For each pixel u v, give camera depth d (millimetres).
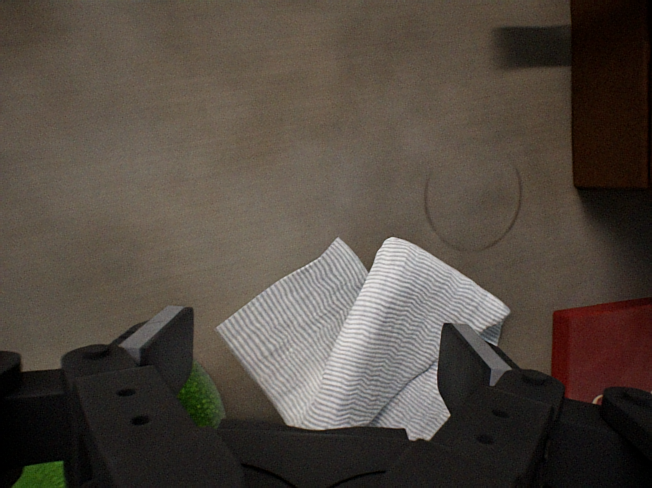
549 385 95
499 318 237
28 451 87
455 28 227
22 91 176
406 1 218
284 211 212
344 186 219
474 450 60
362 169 221
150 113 190
